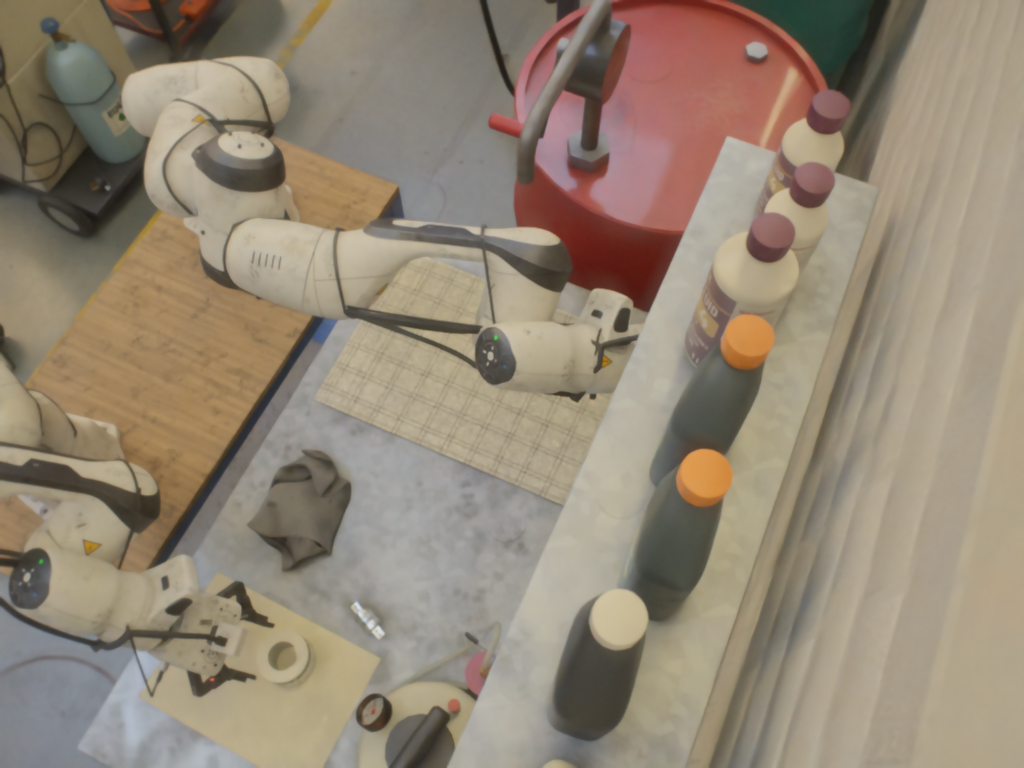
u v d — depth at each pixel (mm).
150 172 1126
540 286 1047
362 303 1069
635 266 1573
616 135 1558
